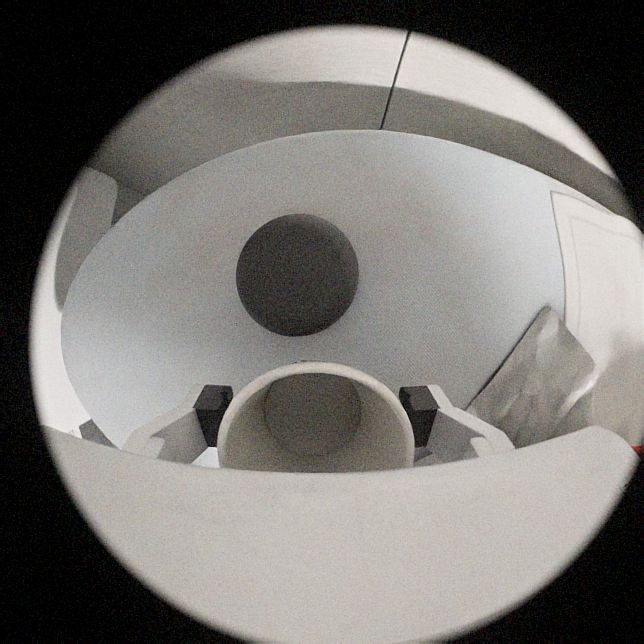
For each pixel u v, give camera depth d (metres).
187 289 0.193
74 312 0.189
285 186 0.184
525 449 0.058
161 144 0.328
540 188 0.187
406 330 0.203
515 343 0.207
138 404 0.205
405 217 0.190
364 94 0.264
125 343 0.197
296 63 0.197
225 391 0.091
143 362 0.200
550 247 0.196
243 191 0.183
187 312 0.195
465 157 0.183
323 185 0.185
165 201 0.180
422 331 0.203
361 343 0.203
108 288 0.188
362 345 0.203
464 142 0.350
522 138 0.283
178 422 0.074
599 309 0.205
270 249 0.106
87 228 0.291
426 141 0.180
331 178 0.184
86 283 0.186
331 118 0.330
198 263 0.190
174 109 0.240
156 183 0.492
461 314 0.202
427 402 0.092
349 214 0.189
